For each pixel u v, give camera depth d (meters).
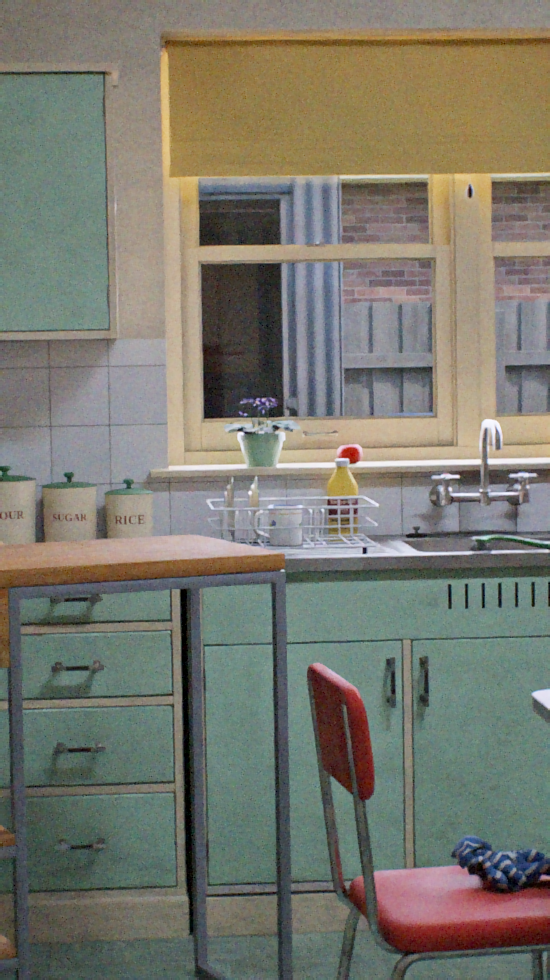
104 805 5.165
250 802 5.196
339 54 5.679
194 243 5.799
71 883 5.171
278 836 4.417
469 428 5.819
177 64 5.648
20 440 5.591
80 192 5.283
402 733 5.213
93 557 4.355
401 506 5.679
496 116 5.721
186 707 5.679
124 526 5.492
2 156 5.263
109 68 5.255
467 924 3.556
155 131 5.573
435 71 5.701
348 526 5.216
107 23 5.545
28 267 5.286
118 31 5.548
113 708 5.152
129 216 5.582
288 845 4.418
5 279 5.283
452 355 5.825
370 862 3.561
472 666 5.215
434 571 5.194
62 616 5.127
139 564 4.259
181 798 5.181
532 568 5.211
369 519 5.380
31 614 5.121
